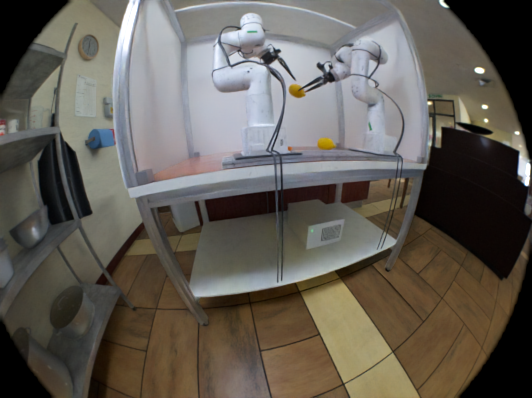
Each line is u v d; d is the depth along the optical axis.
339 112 1.130
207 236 1.094
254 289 0.658
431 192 1.102
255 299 0.843
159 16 0.277
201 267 0.806
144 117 0.434
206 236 1.095
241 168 0.393
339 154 0.431
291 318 0.700
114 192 1.217
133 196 0.365
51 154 0.387
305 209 1.000
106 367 0.268
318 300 0.778
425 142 0.459
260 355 0.525
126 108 0.274
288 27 1.324
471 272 0.367
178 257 1.231
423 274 0.669
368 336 0.485
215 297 0.865
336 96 1.080
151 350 0.482
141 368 0.364
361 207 1.795
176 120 0.804
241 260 0.847
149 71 0.397
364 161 0.440
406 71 0.389
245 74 0.340
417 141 0.531
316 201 1.104
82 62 0.357
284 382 0.384
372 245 0.806
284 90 0.300
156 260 1.187
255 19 0.275
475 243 0.458
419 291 0.574
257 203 1.467
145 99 0.419
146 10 0.171
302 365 0.449
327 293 0.810
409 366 0.219
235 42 0.333
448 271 0.553
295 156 0.414
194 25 1.087
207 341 0.591
